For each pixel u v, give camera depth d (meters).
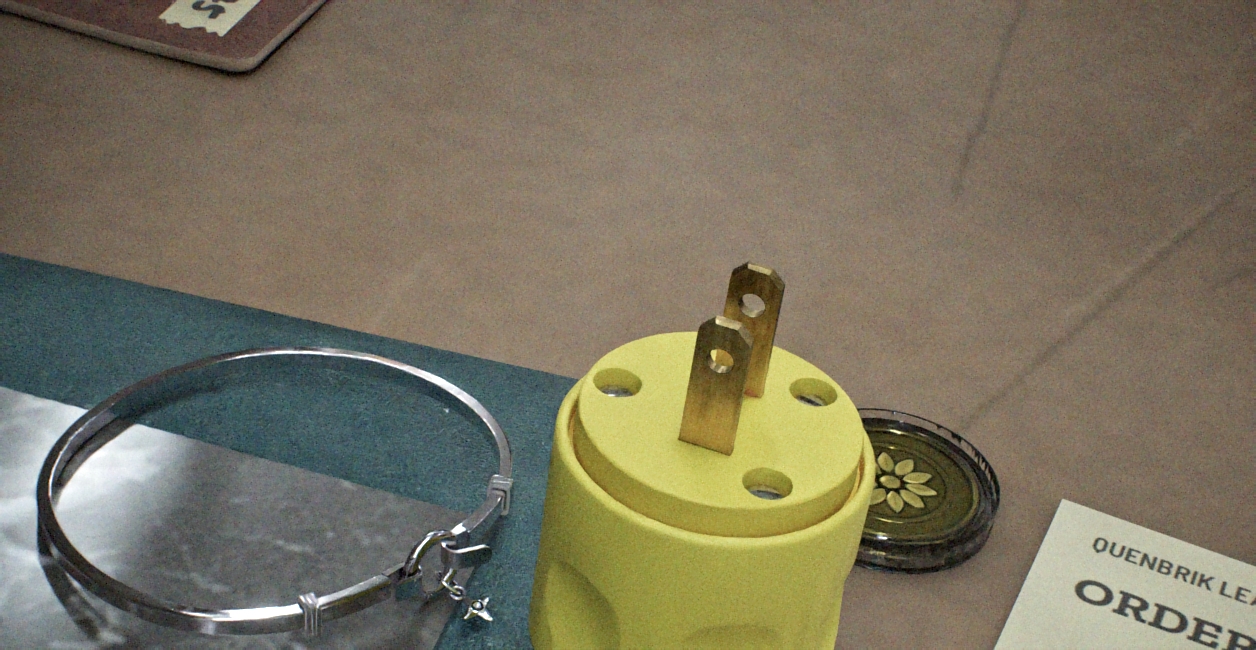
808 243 0.416
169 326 0.369
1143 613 0.346
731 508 0.270
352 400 0.361
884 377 0.387
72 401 0.351
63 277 0.376
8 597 0.313
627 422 0.280
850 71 0.469
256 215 0.399
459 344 0.378
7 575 0.316
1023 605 0.344
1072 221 0.435
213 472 0.339
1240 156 0.463
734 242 0.413
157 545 0.325
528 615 0.328
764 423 0.283
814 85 0.462
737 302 0.281
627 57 0.461
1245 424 0.391
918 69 0.474
